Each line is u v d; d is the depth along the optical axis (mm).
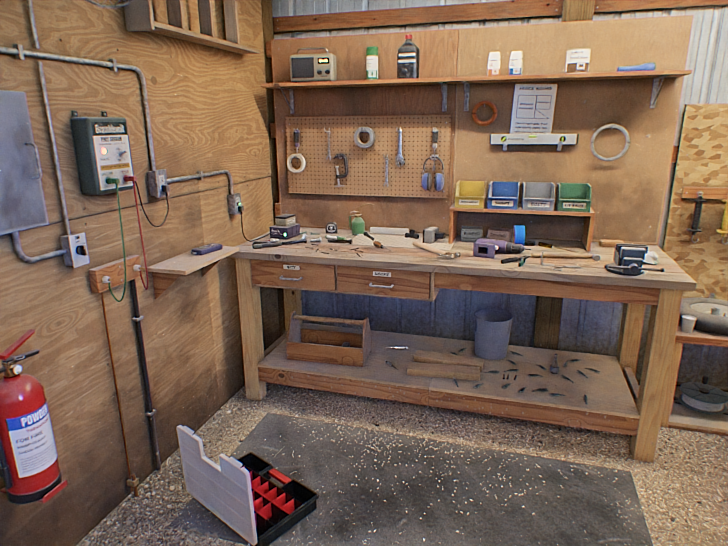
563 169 2789
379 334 3319
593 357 2968
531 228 2920
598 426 2452
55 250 1788
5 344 1635
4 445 1538
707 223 2779
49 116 1707
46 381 1792
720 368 3012
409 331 3523
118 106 2018
